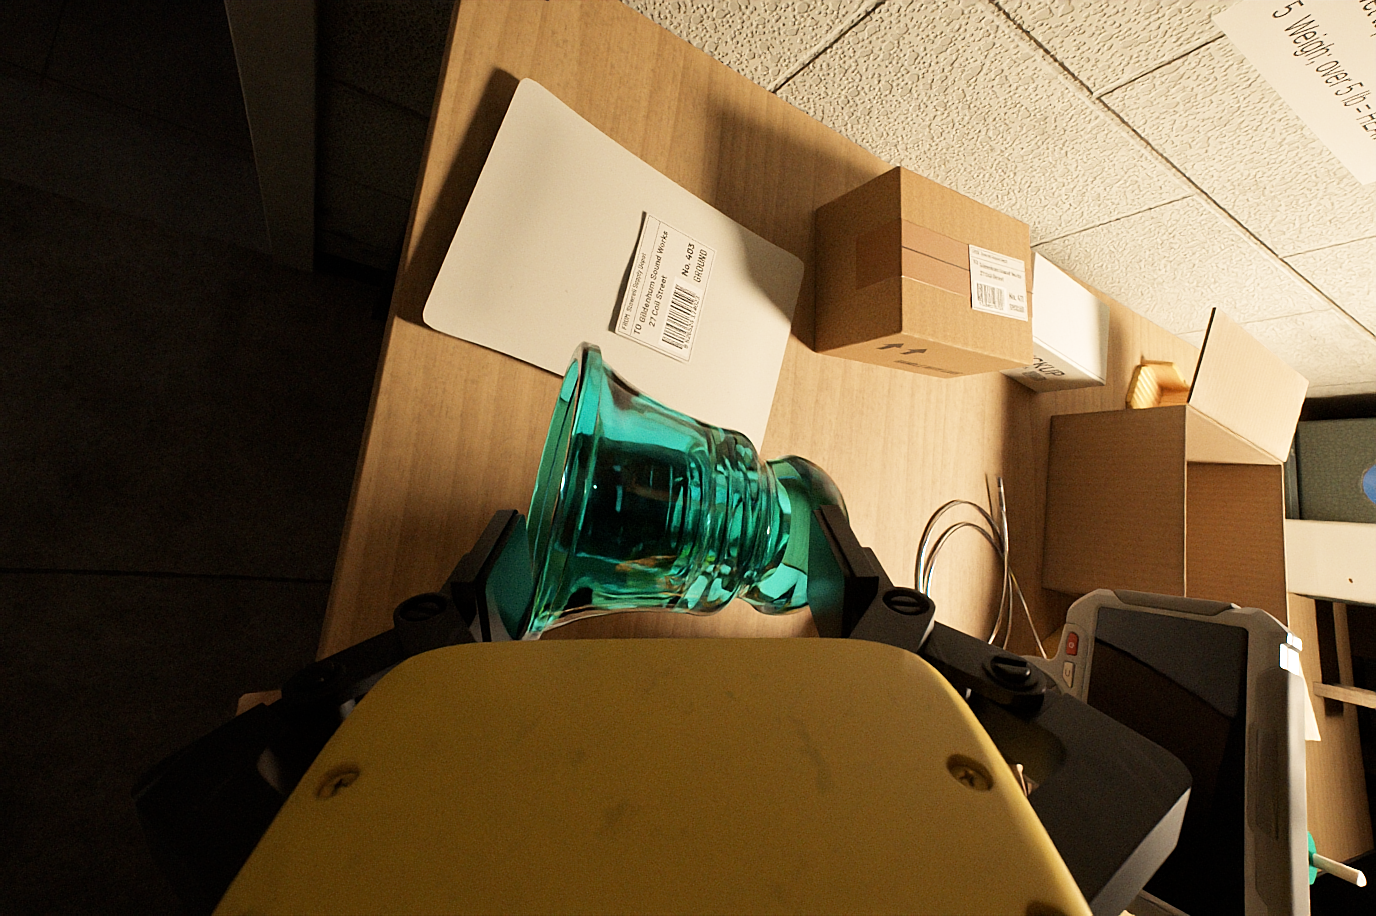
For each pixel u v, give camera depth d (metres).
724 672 0.096
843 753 0.079
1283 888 0.278
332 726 0.113
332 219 0.883
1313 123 0.487
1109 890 0.082
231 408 1.013
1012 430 0.665
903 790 0.074
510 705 0.089
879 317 0.457
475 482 0.361
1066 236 0.685
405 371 0.345
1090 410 0.761
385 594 0.331
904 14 0.428
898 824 0.070
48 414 0.902
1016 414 0.672
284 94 0.588
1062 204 0.627
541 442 0.384
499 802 0.072
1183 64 0.446
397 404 0.342
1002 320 0.510
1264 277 0.728
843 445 0.525
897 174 0.455
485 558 0.143
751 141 0.498
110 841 0.904
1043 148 0.547
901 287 0.444
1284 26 0.409
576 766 0.077
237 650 0.991
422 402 0.349
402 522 0.338
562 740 0.081
